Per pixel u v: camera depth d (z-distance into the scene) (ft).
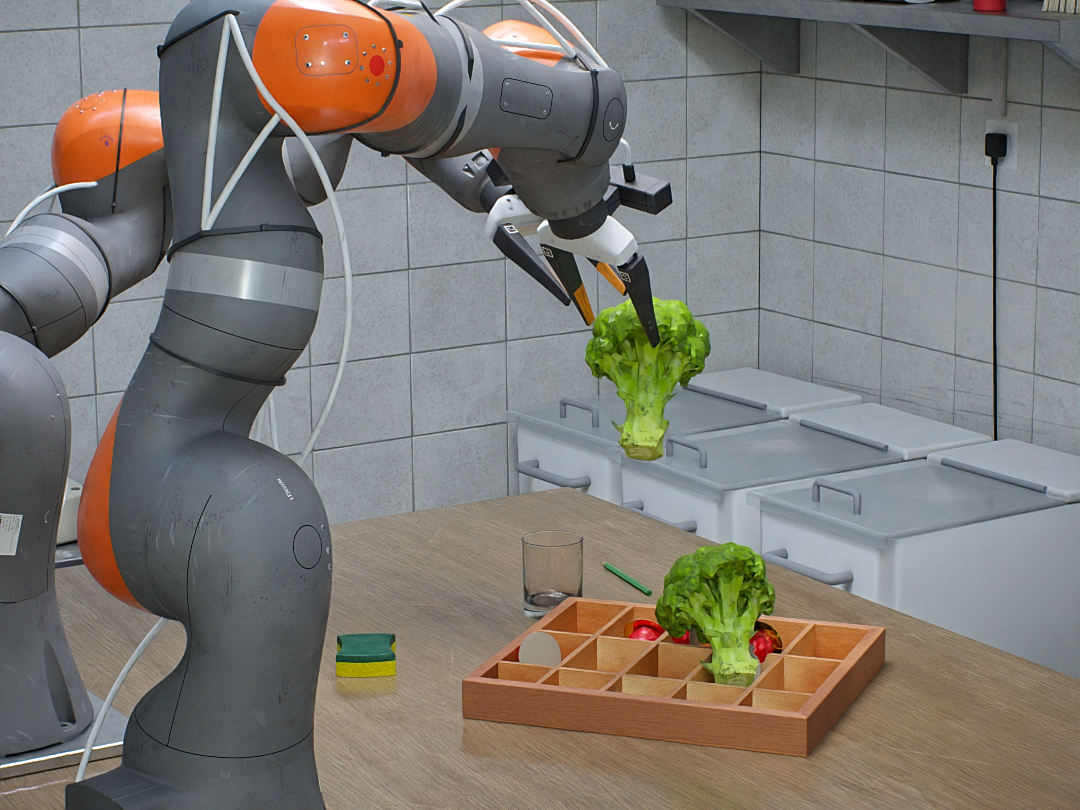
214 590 7.640
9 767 9.451
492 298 16.306
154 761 7.838
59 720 9.760
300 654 7.797
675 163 16.857
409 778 9.422
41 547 9.602
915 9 14.384
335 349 15.783
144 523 7.696
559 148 8.701
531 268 10.023
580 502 13.148
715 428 17.203
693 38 16.765
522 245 10.044
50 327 9.944
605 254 9.286
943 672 10.516
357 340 15.852
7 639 9.553
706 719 9.697
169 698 7.821
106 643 10.989
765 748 9.639
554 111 8.602
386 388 16.016
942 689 10.314
